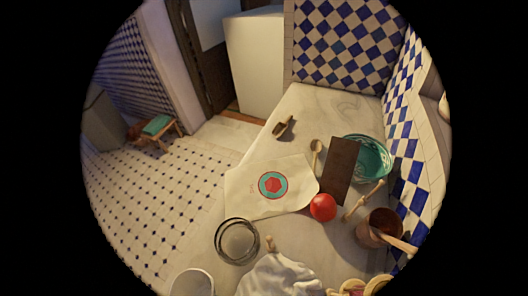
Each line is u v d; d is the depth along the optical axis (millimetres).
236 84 1691
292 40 693
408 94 420
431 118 299
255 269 296
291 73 808
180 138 1760
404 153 379
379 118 603
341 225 360
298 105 687
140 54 1161
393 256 279
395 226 281
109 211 1194
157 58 1173
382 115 614
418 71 371
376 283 182
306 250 331
